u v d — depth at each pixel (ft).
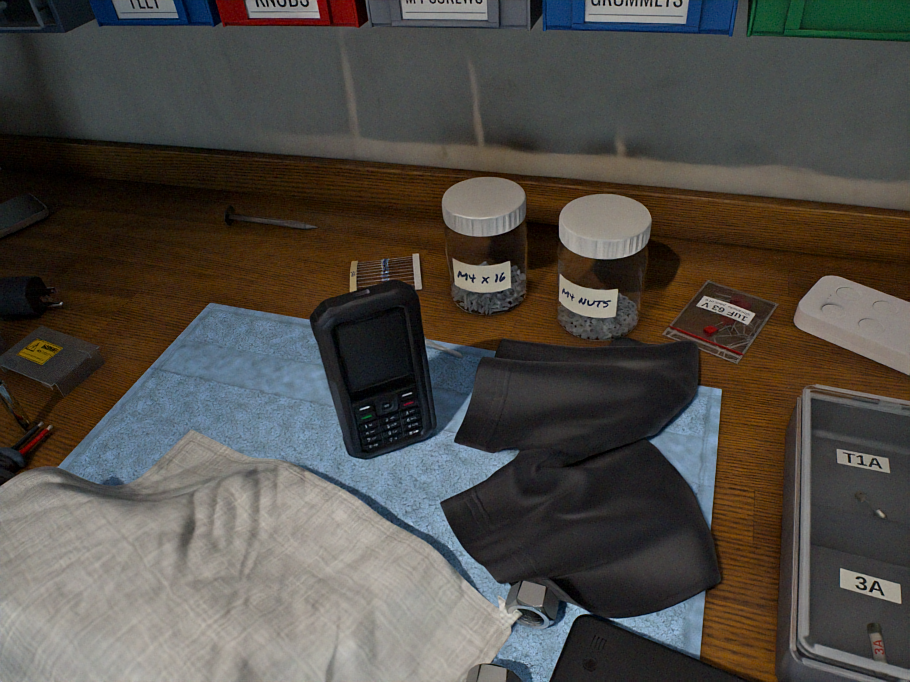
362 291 1.251
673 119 1.878
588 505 1.308
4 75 2.626
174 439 1.601
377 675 1.108
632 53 1.801
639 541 1.234
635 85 1.853
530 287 1.943
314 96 2.221
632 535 1.228
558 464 1.363
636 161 1.995
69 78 2.524
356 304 1.232
